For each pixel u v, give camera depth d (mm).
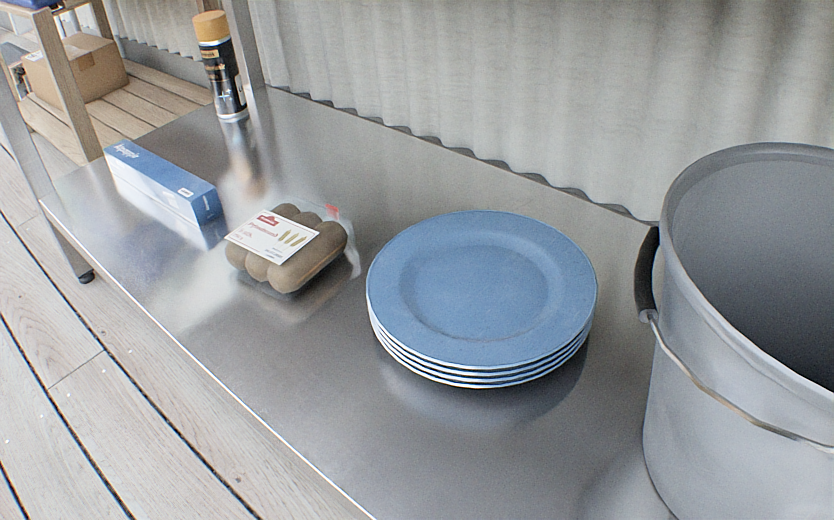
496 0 838
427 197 868
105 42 1551
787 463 318
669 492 458
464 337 600
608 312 662
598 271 717
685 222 445
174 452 800
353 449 547
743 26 609
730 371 323
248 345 661
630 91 771
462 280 668
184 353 672
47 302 1074
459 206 844
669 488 456
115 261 802
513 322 612
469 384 571
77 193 964
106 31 1799
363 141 1017
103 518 718
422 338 587
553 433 545
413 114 1075
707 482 396
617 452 522
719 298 531
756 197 473
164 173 891
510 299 639
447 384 600
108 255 815
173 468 779
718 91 671
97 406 870
